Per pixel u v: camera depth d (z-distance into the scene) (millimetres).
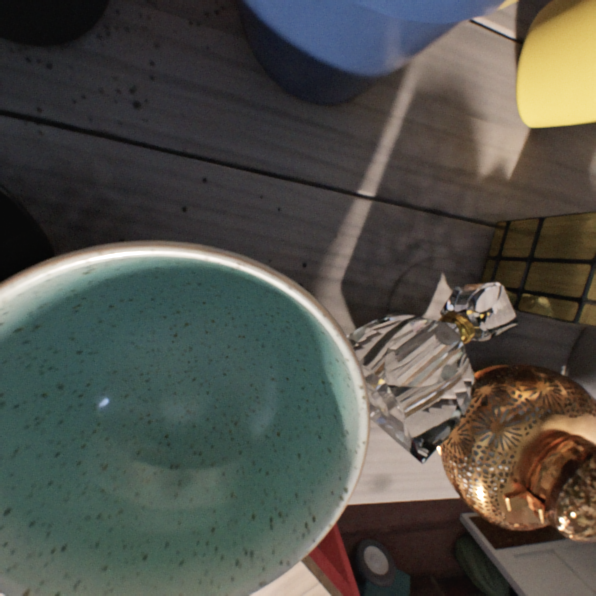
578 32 113
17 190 118
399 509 1390
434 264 169
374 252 159
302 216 146
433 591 1565
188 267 89
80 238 126
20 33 99
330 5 67
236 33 125
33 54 111
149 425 124
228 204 137
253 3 85
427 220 162
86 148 121
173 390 130
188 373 131
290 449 119
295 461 115
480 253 175
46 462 93
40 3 88
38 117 116
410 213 159
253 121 133
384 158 150
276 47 98
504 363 196
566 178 179
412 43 80
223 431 133
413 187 157
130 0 115
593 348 194
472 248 173
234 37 125
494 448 148
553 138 171
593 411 154
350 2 64
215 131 130
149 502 110
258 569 93
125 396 119
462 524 1511
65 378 99
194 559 99
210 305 120
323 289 157
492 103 158
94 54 116
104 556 92
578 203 185
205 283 106
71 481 98
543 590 1156
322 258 153
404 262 164
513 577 1185
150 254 65
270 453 124
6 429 83
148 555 97
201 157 134
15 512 82
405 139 151
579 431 150
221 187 135
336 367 97
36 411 91
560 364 209
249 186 138
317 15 72
